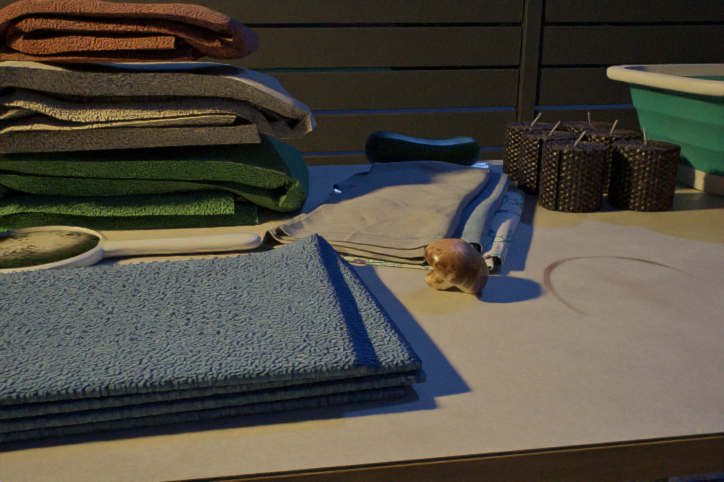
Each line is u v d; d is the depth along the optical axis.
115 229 0.612
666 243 0.572
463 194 0.601
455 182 0.670
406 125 2.213
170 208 0.615
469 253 0.455
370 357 0.346
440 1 2.111
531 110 2.240
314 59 2.112
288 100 0.626
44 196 0.611
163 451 0.300
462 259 0.449
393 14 2.104
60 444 0.305
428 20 2.123
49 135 0.590
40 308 0.399
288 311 0.388
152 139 0.606
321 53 2.109
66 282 0.434
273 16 2.058
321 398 0.332
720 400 0.338
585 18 2.188
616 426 0.317
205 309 0.396
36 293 0.419
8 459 0.295
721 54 2.286
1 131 0.573
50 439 0.309
